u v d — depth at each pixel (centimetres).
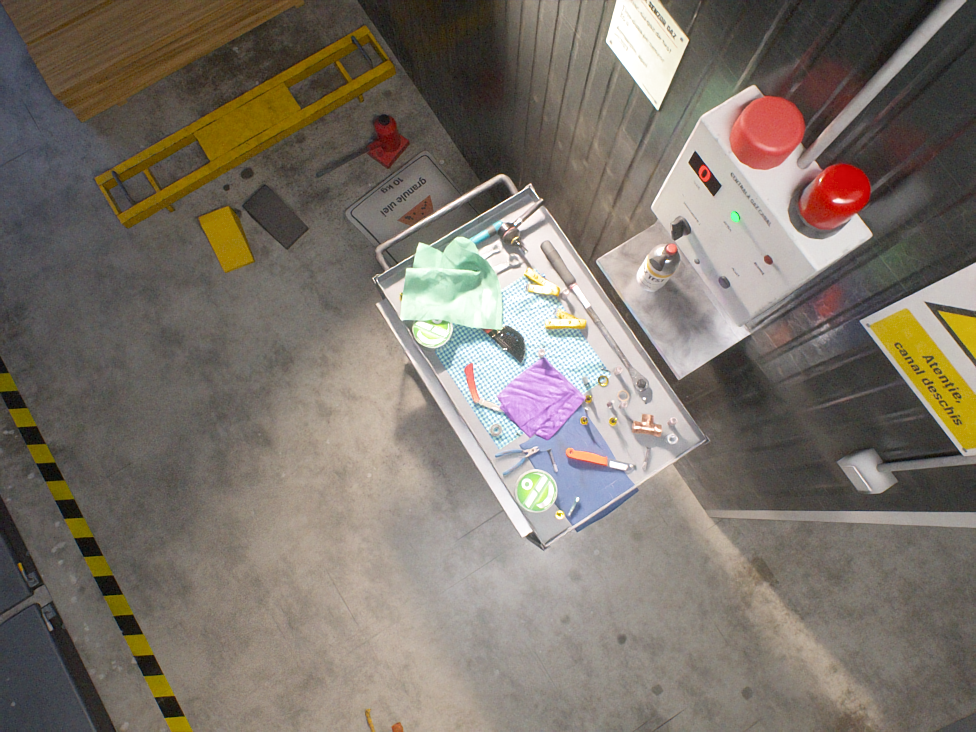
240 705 240.7
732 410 179.9
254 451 257.8
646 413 179.8
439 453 258.0
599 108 152.9
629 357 182.7
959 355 95.7
